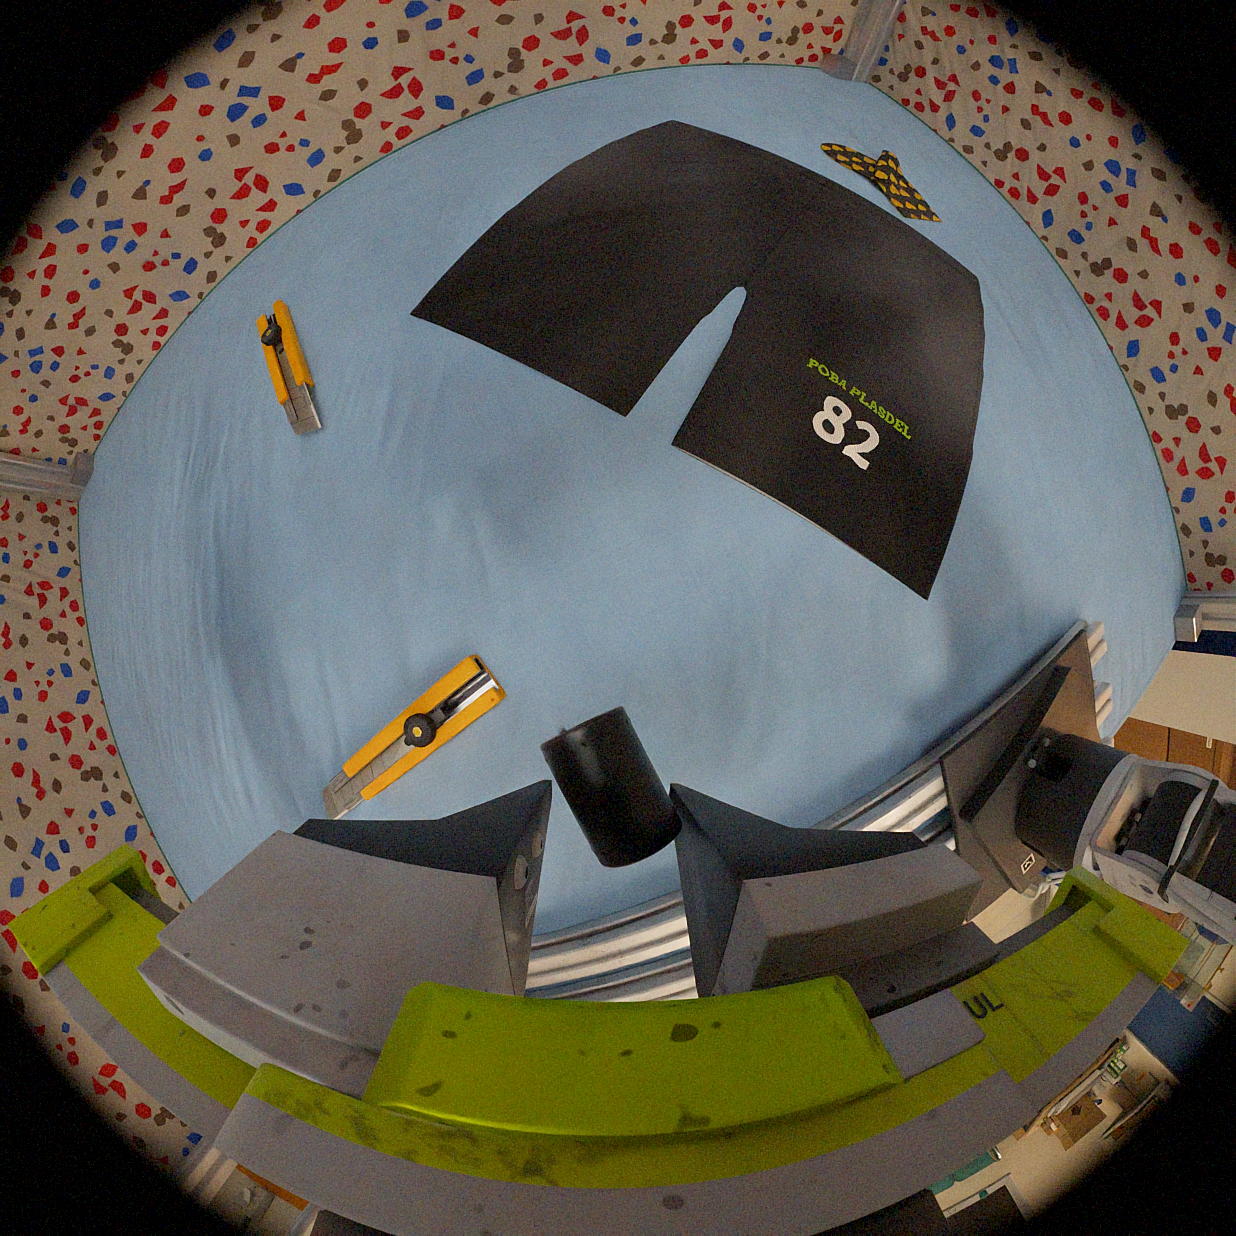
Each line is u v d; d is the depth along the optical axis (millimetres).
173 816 274
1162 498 219
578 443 243
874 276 227
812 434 234
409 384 245
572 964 233
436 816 257
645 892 254
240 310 246
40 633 183
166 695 265
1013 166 156
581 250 234
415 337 243
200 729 264
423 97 176
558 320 237
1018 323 223
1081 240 153
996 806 193
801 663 245
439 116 211
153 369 253
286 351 231
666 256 233
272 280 244
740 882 51
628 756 84
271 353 232
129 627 266
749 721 247
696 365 239
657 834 79
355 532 250
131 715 271
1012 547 235
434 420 245
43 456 170
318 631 254
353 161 216
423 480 247
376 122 181
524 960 60
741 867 54
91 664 266
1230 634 216
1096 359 217
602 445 243
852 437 232
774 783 248
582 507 245
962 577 238
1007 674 239
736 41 170
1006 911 1131
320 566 252
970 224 217
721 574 244
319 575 253
